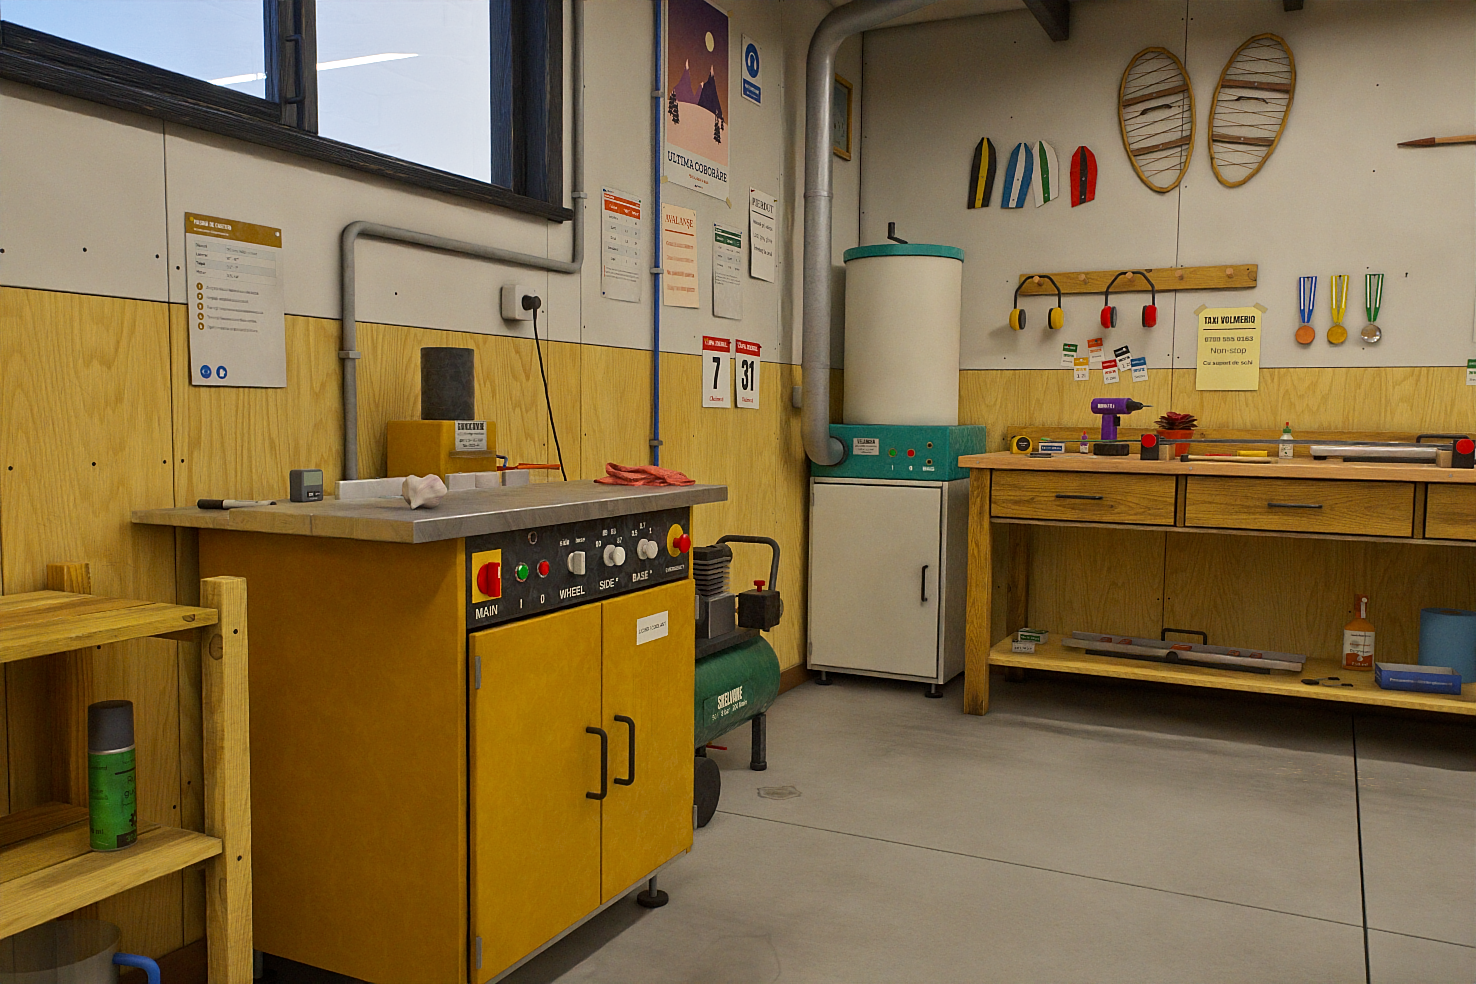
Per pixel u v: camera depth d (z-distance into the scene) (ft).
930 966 7.465
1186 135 14.413
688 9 11.829
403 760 6.295
